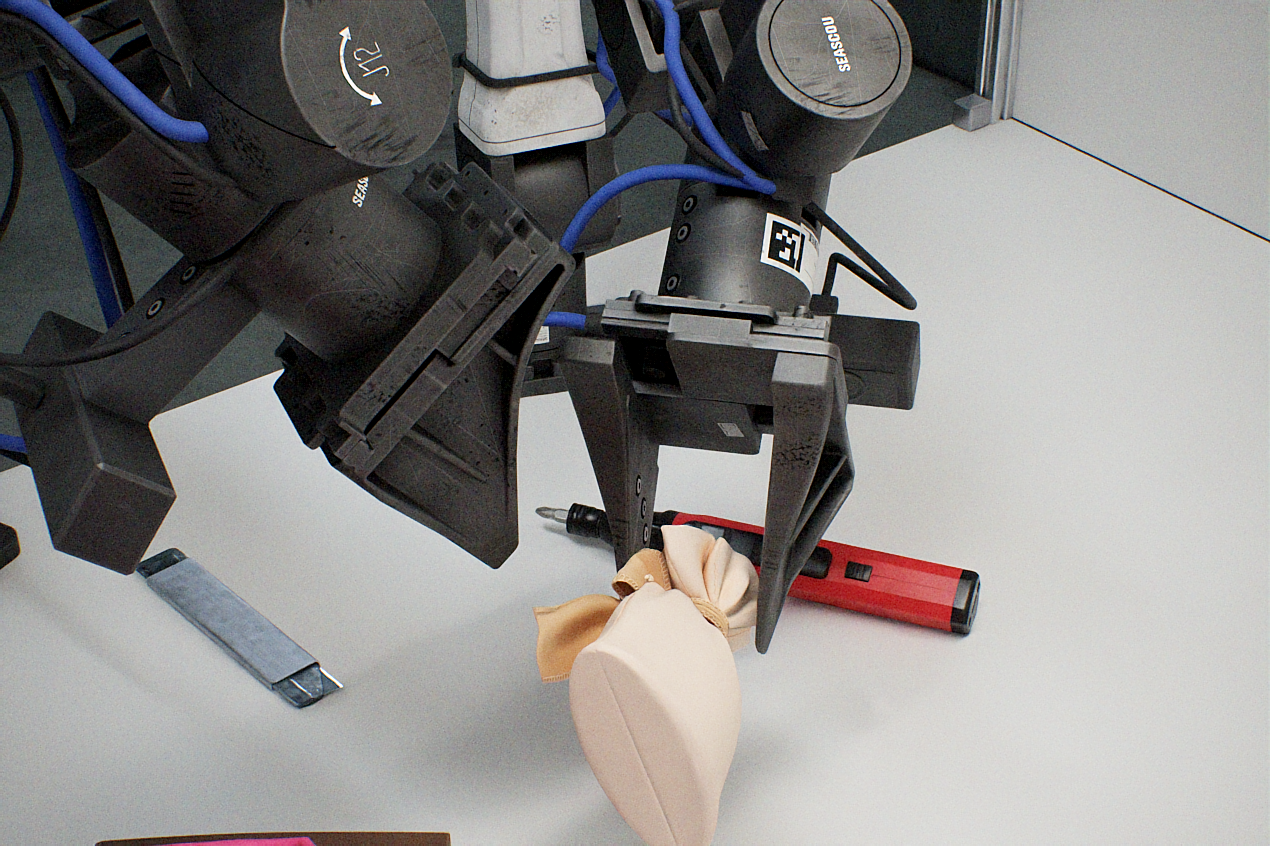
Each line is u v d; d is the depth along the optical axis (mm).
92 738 933
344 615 1003
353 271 646
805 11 741
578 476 1097
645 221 2963
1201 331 1212
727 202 787
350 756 922
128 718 944
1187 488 1084
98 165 613
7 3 571
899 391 876
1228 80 1282
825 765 915
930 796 899
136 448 634
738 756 920
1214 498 1076
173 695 956
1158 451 1112
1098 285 1256
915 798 898
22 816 893
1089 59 1369
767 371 753
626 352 793
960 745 925
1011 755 919
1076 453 1111
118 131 611
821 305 901
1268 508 1069
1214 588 1015
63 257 2890
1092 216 1328
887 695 953
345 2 570
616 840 878
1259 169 1287
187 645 985
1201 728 933
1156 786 903
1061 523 1060
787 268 782
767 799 898
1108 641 983
